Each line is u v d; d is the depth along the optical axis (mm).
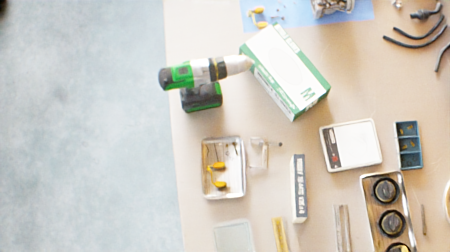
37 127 2481
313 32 1772
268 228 1672
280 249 1655
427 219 1743
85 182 2483
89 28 2577
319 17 1782
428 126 1783
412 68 1802
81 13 2580
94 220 2467
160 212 2516
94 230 2462
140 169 2527
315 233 1690
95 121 2525
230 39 1732
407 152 1742
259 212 1675
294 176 1600
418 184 1754
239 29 1740
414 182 1753
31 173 2450
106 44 2579
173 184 2540
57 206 2450
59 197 2456
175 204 2530
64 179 2470
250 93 1718
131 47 2594
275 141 1709
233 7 1747
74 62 2545
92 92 2540
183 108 1652
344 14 1794
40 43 2532
